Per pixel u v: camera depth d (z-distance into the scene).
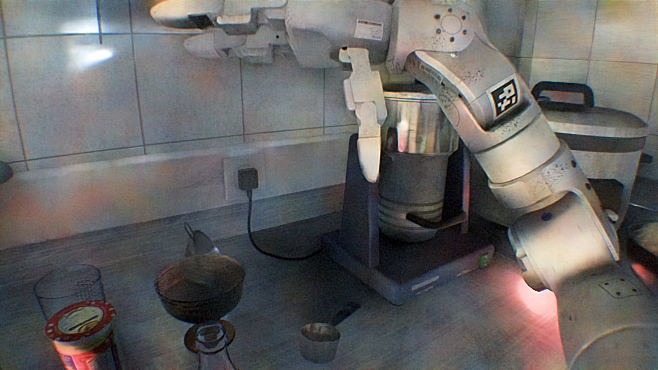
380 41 0.251
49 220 0.542
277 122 0.804
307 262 0.689
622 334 0.164
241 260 0.691
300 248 0.742
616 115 0.687
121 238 0.655
